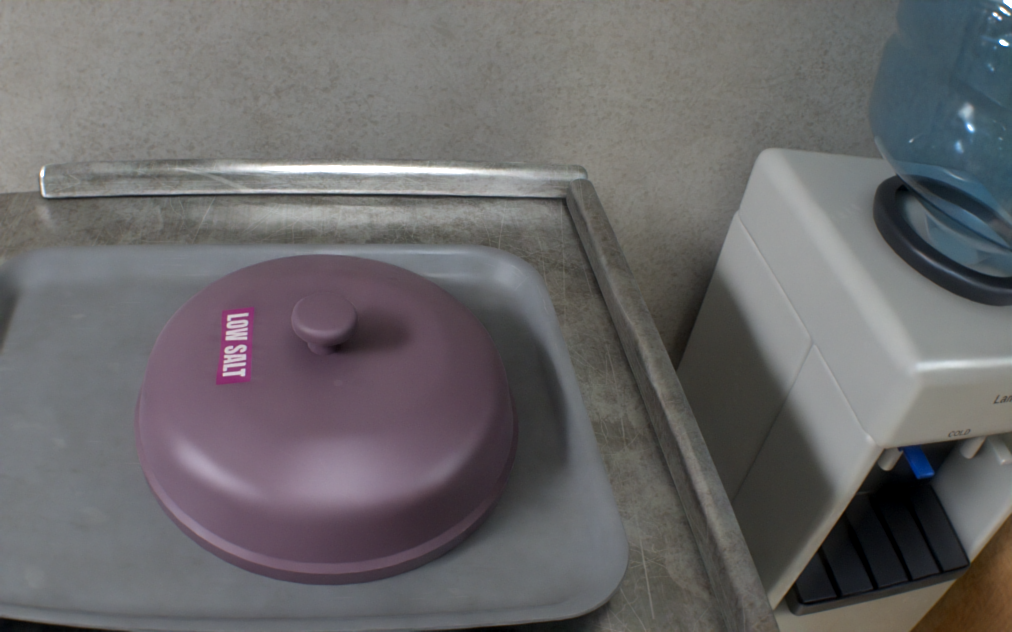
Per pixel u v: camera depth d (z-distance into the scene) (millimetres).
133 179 679
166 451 449
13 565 413
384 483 446
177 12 680
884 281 689
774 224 814
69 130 727
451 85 784
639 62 801
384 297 541
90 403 517
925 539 914
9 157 726
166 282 615
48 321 563
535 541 499
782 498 795
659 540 516
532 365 610
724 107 851
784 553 786
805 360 765
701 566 505
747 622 447
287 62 736
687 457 533
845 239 729
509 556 488
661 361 594
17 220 647
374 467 449
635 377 612
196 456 440
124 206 682
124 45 687
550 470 541
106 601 414
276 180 710
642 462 562
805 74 839
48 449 482
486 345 539
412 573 469
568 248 728
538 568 485
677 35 788
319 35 726
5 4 622
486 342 542
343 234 696
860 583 833
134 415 517
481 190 756
